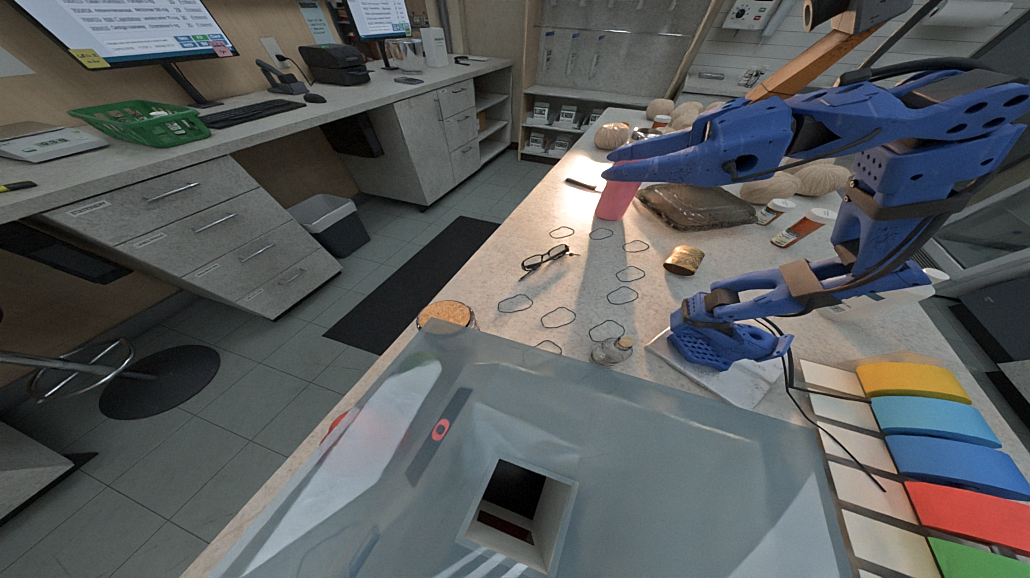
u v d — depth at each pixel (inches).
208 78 45.47
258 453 39.28
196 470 37.69
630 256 21.49
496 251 21.40
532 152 108.38
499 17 83.27
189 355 48.23
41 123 31.63
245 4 45.71
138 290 49.84
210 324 53.94
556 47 84.90
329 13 56.83
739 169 6.33
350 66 59.02
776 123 5.47
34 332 41.66
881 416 12.23
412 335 15.91
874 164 6.10
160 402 42.84
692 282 19.68
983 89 4.46
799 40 68.66
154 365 46.27
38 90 33.46
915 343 16.62
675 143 7.57
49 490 35.72
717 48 74.34
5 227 26.97
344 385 46.43
